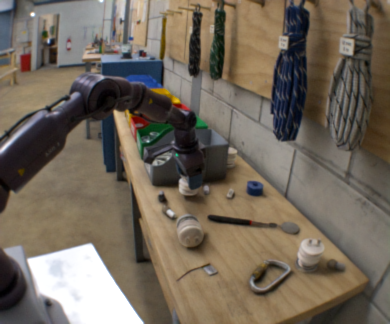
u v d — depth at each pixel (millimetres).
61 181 2307
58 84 6328
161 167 903
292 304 513
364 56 477
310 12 695
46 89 5801
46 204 1972
